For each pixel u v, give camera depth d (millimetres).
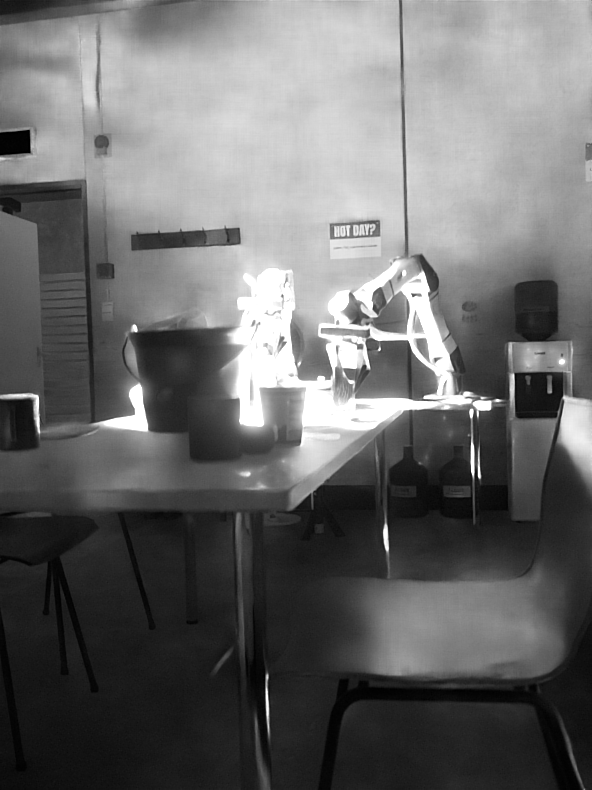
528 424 4257
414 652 1170
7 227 5947
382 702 2076
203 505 932
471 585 1434
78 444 1571
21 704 2132
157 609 2944
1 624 1810
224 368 1785
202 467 1143
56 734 1948
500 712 1996
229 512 4883
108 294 5080
